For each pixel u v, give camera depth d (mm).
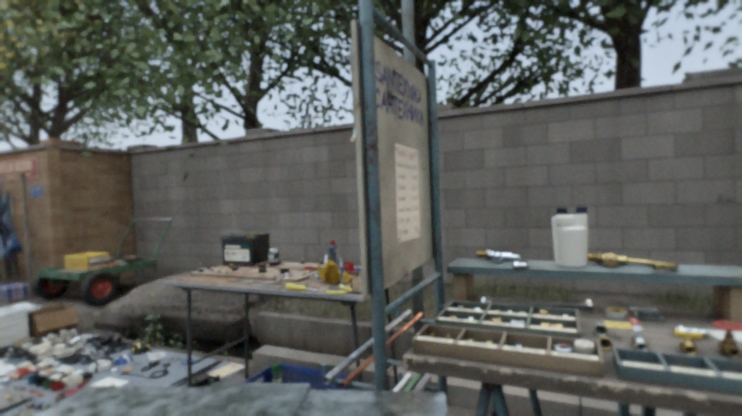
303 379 2415
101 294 4779
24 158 5566
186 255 5981
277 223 5270
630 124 3614
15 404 2411
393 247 1189
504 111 4051
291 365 2447
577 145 3796
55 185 5440
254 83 7208
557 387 846
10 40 7647
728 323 928
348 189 4817
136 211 6396
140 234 6381
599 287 3773
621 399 798
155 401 791
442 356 973
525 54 6322
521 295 3644
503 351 913
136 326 3703
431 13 4841
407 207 1302
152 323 3668
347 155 4802
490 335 1034
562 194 3868
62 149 5528
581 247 1260
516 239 4059
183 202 5958
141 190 6325
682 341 941
